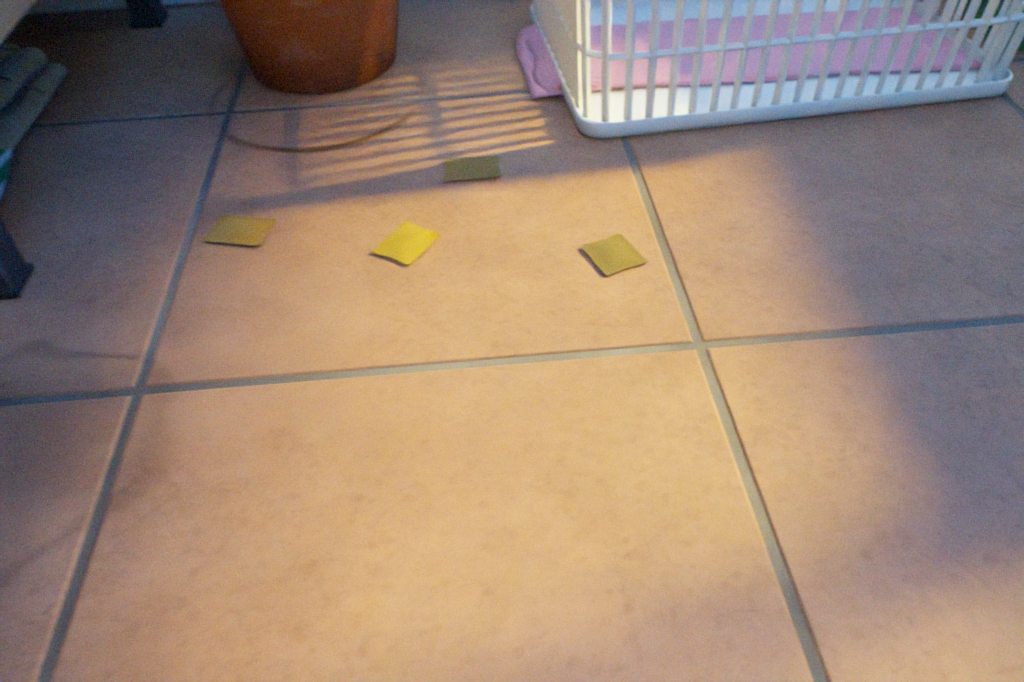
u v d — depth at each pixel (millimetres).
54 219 617
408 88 752
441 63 787
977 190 611
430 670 360
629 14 605
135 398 484
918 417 456
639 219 596
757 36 798
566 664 361
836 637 366
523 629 373
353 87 753
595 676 356
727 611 376
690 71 748
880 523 407
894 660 358
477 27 844
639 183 632
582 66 645
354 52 728
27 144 698
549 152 666
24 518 424
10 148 674
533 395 475
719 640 366
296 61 720
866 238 573
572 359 497
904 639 364
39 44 844
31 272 569
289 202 624
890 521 408
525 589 387
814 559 394
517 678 357
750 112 680
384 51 756
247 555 404
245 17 699
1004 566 389
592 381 482
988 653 359
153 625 379
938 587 382
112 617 383
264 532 414
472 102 730
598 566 395
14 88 718
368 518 418
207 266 571
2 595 392
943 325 509
